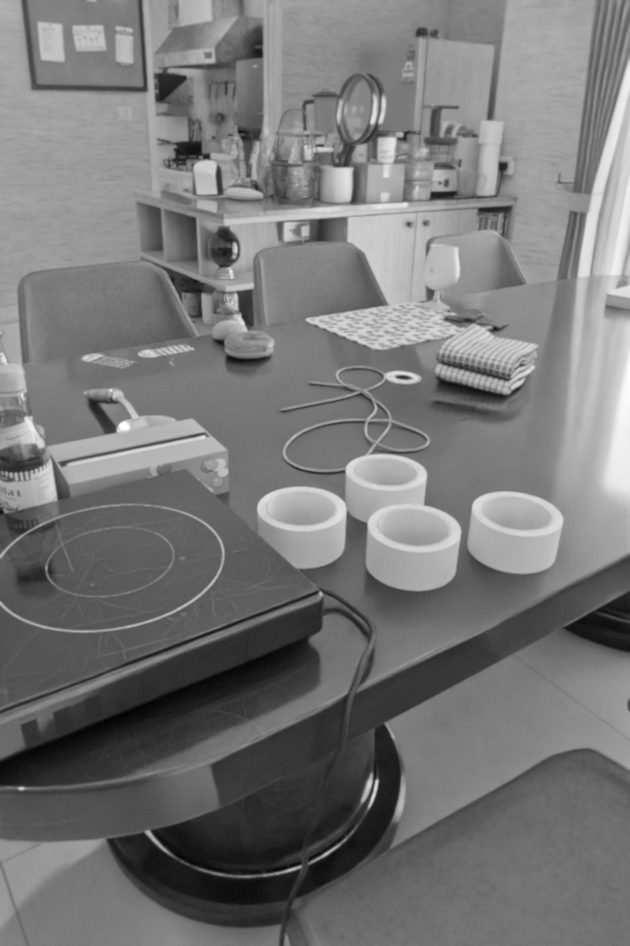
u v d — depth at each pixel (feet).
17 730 1.749
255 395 4.187
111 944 3.772
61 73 13.258
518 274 7.889
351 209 9.501
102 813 1.807
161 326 6.045
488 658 2.433
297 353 4.916
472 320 5.656
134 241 15.292
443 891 2.553
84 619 2.022
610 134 8.998
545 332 5.526
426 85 15.149
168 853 4.052
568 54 9.865
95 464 2.907
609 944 2.385
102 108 13.928
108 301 5.769
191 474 2.831
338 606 2.432
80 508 2.576
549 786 2.963
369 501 2.881
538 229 10.978
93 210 14.573
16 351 12.831
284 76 15.753
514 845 2.721
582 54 9.696
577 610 2.673
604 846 2.715
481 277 7.829
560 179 10.454
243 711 1.999
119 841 4.134
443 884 2.577
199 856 3.990
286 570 2.259
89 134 13.978
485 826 2.796
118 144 14.354
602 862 2.657
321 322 5.594
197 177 10.025
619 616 6.056
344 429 3.771
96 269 5.672
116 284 5.778
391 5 16.533
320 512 2.828
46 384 4.287
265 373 4.535
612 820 2.810
